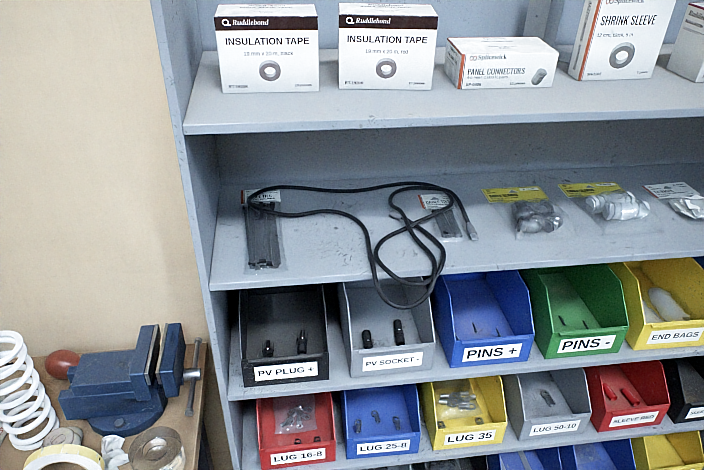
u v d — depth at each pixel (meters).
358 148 1.047
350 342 0.959
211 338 0.874
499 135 1.074
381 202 1.012
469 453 1.159
